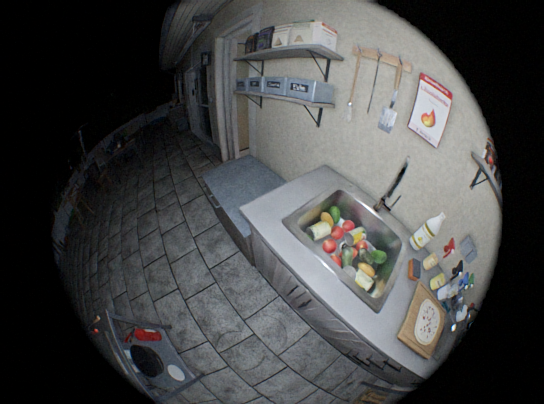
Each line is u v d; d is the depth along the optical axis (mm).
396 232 569
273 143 1203
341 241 730
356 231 685
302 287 593
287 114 920
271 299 1142
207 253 1377
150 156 2762
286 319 1022
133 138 2020
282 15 333
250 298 1133
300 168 1104
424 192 444
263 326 969
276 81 597
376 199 710
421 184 446
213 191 1081
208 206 1789
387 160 561
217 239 1497
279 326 976
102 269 840
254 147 1461
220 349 768
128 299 793
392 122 413
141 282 993
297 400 406
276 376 629
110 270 902
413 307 298
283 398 434
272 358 763
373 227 670
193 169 2319
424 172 411
